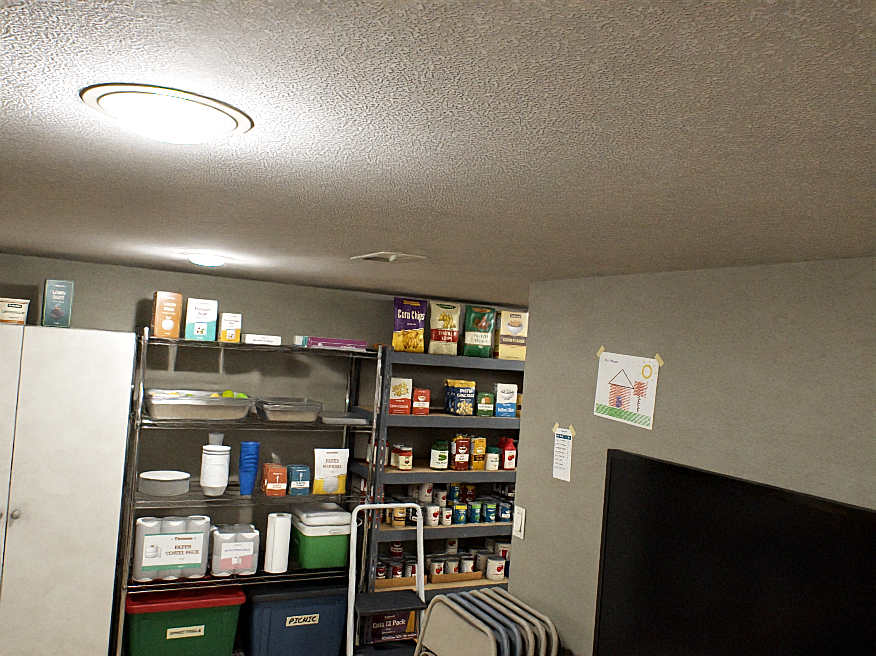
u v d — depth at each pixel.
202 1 0.643
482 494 4.827
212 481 3.649
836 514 1.521
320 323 4.307
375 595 3.932
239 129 1.033
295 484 3.815
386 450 4.159
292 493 3.808
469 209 1.513
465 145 1.036
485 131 0.962
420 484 4.289
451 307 4.266
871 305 1.698
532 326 2.896
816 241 1.570
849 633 1.478
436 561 4.284
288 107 0.925
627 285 2.431
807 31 0.611
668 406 2.229
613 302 2.485
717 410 2.065
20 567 3.229
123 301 3.825
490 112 0.883
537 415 2.820
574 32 0.647
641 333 2.355
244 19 0.673
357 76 0.797
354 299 4.400
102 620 3.382
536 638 2.411
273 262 2.985
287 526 3.807
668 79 0.737
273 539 3.781
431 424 4.118
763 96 0.763
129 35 0.732
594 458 2.510
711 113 0.827
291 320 4.229
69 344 3.300
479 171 1.181
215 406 3.659
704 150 0.971
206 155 1.217
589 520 2.508
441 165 1.161
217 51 0.756
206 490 3.661
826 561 1.532
